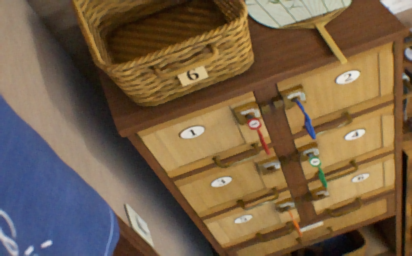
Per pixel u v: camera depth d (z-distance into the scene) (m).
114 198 1.142
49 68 1.159
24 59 1.007
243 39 1.033
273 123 1.227
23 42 1.060
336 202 1.642
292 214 1.619
